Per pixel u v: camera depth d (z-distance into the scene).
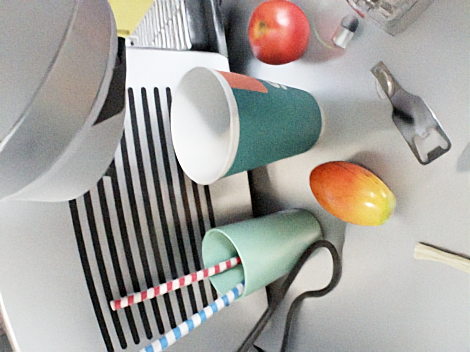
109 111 0.073
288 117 0.231
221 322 0.305
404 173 0.216
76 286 0.221
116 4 1.425
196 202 0.299
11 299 0.187
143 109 0.271
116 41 0.070
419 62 0.189
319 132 0.270
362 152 0.245
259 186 0.365
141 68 0.272
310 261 0.313
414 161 0.207
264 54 0.251
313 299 0.316
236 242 0.234
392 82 0.204
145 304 0.257
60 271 0.215
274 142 0.227
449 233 0.189
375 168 0.237
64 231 0.221
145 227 0.265
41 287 0.203
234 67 0.367
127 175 0.258
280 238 0.258
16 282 0.191
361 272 0.261
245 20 0.335
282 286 0.236
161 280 0.269
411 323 0.220
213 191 0.312
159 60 0.284
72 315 0.216
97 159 0.101
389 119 0.219
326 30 0.250
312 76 0.274
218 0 0.361
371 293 0.254
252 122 0.203
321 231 0.293
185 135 0.267
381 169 0.233
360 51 0.228
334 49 0.248
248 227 0.255
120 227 0.250
